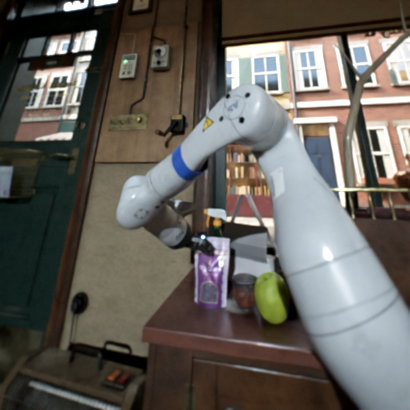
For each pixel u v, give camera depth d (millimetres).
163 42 1335
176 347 498
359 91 689
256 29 1437
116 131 1196
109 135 1196
